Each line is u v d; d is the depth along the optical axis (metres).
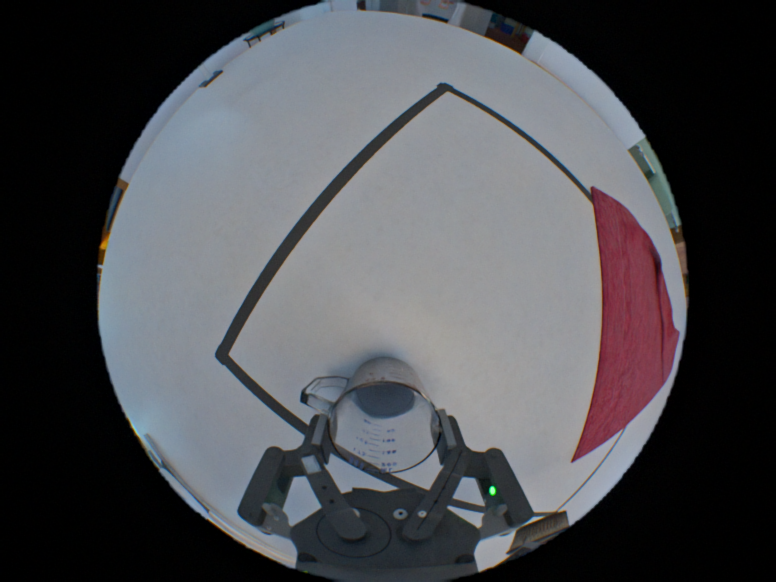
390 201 0.213
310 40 0.236
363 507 0.072
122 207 0.208
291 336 0.204
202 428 0.192
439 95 0.224
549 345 0.208
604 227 0.214
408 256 0.210
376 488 0.194
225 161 0.214
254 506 0.057
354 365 0.203
